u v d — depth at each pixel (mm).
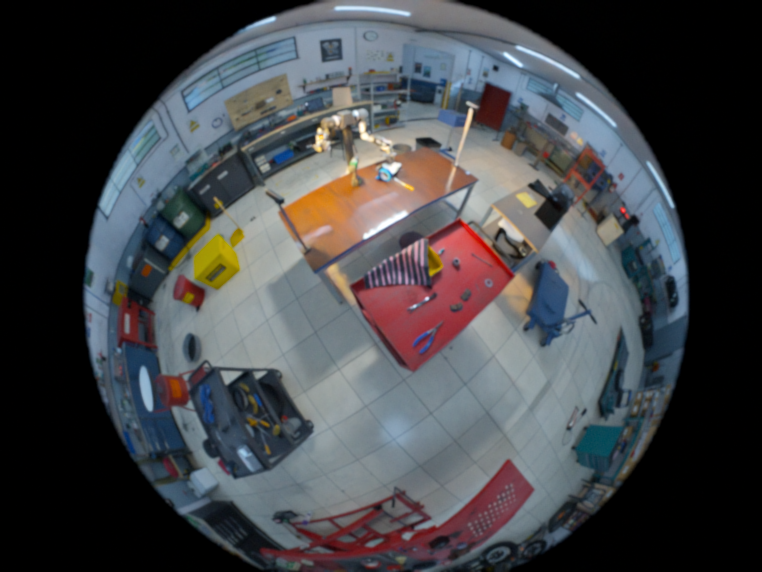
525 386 1441
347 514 904
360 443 1292
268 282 1804
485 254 1006
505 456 1169
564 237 2186
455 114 1795
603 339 1546
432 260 976
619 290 1883
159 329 1492
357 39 844
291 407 1268
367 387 1480
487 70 1959
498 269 973
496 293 921
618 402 977
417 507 957
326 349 1586
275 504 862
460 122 1896
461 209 1832
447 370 1533
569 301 1772
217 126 1167
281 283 1801
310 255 1093
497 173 2644
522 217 1083
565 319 1138
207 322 1614
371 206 1237
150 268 1368
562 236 2189
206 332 1570
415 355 812
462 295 904
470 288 928
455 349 1598
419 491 1083
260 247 1968
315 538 534
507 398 1412
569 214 2472
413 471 1183
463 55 1460
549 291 1622
